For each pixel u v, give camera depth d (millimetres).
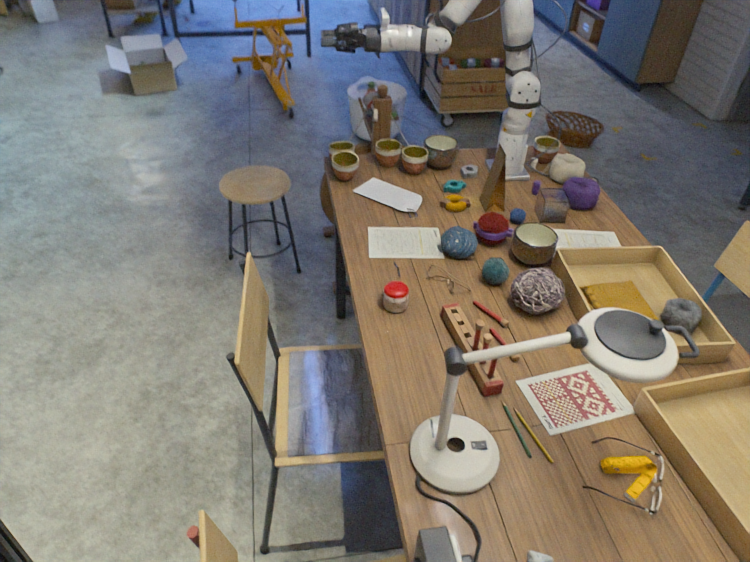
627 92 4534
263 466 1930
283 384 1625
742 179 3521
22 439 1982
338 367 1676
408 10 4353
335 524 1784
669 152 3767
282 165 3488
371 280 1535
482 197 1836
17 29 5284
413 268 1580
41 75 4462
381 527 1781
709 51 4134
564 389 1268
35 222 2964
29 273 2655
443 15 1654
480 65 4096
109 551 1700
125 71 4108
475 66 3962
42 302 2509
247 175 2504
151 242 2862
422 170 1995
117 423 2044
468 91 3759
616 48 4659
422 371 1297
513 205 1840
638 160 3669
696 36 4245
